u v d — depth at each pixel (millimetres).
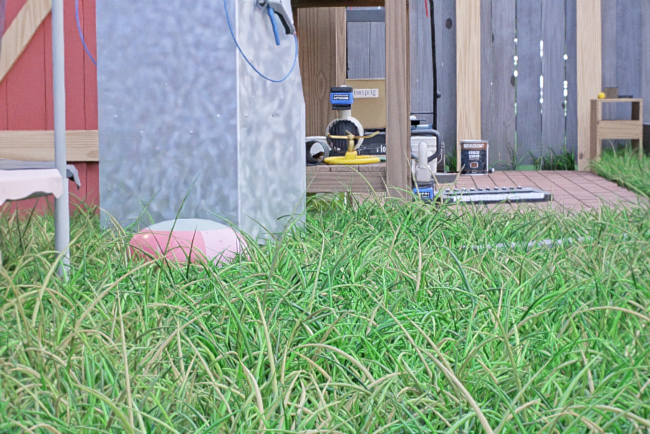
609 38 9724
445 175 7646
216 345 2278
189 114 4187
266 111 4217
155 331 2510
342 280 2992
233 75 4108
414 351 2315
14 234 4350
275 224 4268
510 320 2665
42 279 3044
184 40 4180
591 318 2748
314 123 6449
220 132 4140
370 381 2084
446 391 1968
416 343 2315
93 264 3548
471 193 6759
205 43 4146
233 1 4093
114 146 4321
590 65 9588
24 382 2287
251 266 3413
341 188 5210
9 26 4950
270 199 4245
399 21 5123
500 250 3900
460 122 9621
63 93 3209
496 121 9804
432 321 2436
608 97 9297
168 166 4233
